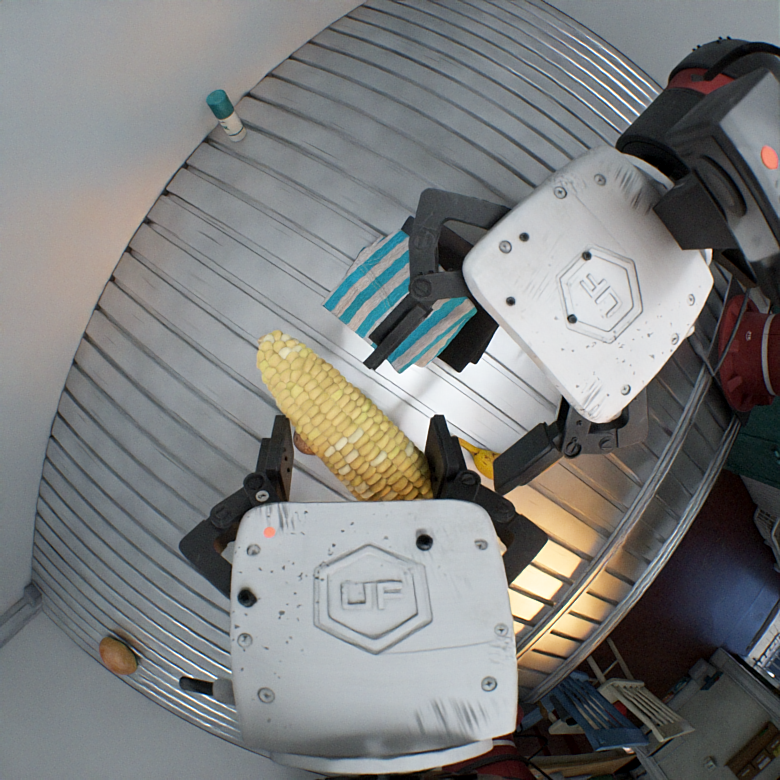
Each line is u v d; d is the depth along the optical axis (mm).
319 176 399
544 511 448
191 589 442
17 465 335
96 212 297
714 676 1276
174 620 441
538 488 457
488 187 418
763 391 359
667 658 1496
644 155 119
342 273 411
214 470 423
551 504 448
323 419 187
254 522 126
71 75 131
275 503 134
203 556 131
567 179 122
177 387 412
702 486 457
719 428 459
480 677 84
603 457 446
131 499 421
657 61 343
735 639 1608
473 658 89
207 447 421
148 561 429
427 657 89
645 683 1511
